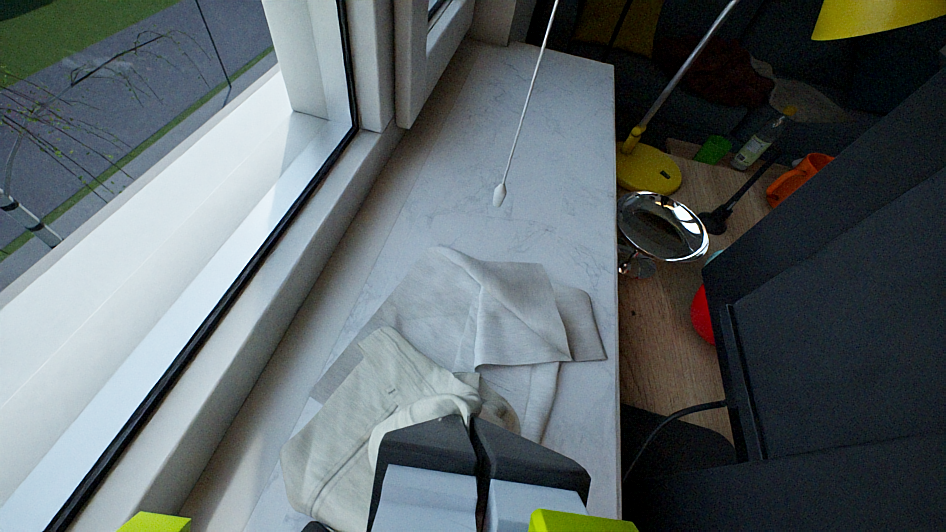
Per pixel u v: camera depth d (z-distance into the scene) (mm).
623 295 542
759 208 703
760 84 1583
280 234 318
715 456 411
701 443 418
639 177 679
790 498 213
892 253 210
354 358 310
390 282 360
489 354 313
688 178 732
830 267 245
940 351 178
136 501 203
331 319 332
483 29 686
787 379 252
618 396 324
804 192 320
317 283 352
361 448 258
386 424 161
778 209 343
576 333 346
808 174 640
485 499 93
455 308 350
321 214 339
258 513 243
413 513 80
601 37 1716
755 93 1565
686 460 405
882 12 386
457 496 83
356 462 250
